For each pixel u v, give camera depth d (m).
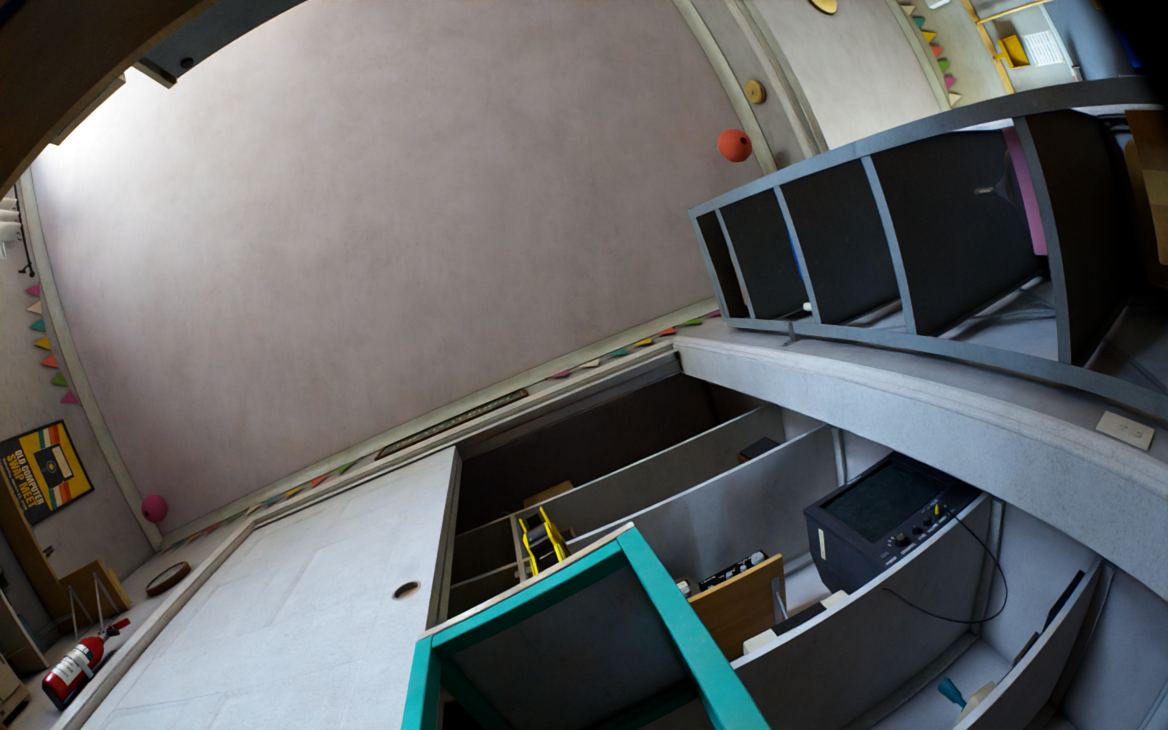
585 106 1.851
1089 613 0.294
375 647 0.732
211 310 2.108
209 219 1.974
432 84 1.818
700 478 1.675
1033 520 0.493
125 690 0.875
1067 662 0.338
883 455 1.043
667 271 2.080
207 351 2.166
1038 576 0.477
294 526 1.705
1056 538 0.421
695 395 2.250
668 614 0.387
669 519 1.338
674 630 0.365
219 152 1.873
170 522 2.435
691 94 1.806
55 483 1.803
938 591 0.675
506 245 2.054
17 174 0.455
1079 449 0.245
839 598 0.750
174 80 0.591
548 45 1.751
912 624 0.695
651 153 1.914
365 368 2.207
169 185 1.904
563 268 2.083
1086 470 0.230
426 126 1.884
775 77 1.436
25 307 1.788
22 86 0.386
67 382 2.066
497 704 0.623
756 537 1.363
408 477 1.673
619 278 2.094
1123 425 0.185
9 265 1.663
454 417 2.160
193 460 2.328
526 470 2.353
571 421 2.286
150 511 2.171
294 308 2.120
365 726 0.552
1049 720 0.345
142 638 1.105
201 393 2.226
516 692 0.616
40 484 1.698
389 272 2.083
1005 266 0.637
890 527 0.770
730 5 1.343
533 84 1.820
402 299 2.119
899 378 0.660
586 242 2.048
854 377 0.772
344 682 0.675
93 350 2.137
